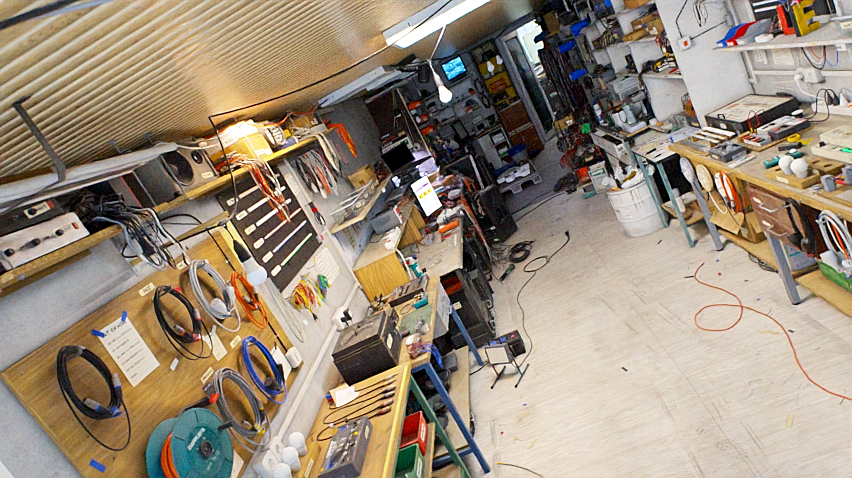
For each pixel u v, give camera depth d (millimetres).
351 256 4201
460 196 6090
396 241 4186
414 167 5220
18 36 768
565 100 8327
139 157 1306
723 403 2688
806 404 2459
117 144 1887
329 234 3949
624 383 3170
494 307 4970
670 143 4193
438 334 3526
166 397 1871
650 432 2743
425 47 4869
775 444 2353
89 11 800
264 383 2334
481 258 5563
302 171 4052
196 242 2447
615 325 3756
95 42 933
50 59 898
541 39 9085
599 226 5510
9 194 941
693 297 3614
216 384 2052
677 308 3588
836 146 2482
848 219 2055
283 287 2975
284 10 1326
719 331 3183
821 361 2637
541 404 3363
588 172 6381
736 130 3322
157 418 1797
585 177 6649
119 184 1799
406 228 5123
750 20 3450
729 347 3023
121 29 928
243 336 2432
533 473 2874
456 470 2874
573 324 4035
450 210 5396
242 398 2239
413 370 2879
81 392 1588
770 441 2377
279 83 2436
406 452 2556
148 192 2029
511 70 10281
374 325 2976
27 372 1469
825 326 2828
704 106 3887
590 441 2884
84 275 1801
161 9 929
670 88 4788
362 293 4094
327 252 3808
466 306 4299
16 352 1484
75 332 1656
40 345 1555
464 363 3869
